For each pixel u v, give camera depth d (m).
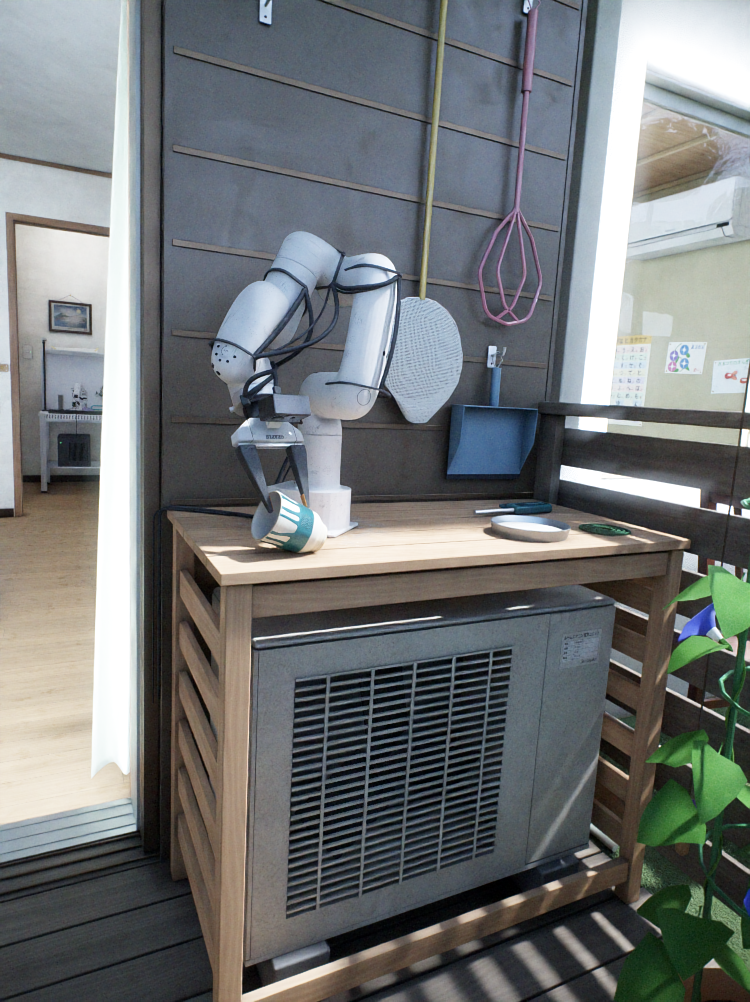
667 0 1.835
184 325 1.286
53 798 1.645
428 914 1.345
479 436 1.622
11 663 2.398
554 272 1.661
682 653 0.785
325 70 1.327
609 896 1.422
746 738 1.225
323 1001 1.139
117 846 1.489
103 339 6.583
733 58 1.981
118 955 1.208
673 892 0.877
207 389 1.326
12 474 4.819
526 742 1.298
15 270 4.651
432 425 1.572
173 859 1.385
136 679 1.485
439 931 1.178
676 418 1.298
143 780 1.438
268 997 1.035
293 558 0.970
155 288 1.282
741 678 0.774
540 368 1.691
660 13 1.832
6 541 4.136
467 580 1.075
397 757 1.157
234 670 0.912
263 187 1.310
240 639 0.909
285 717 1.050
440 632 1.160
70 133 4.034
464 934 1.205
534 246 1.583
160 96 1.232
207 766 1.072
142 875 1.406
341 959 1.108
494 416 1.632
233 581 0.881
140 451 1.376
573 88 1.596
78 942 1.231
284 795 1.073
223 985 0.987
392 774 1.161
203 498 1.358
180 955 1.215
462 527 1.277
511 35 1.499
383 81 1.384
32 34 2.886
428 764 1.268
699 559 1.769
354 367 1.035
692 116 2.028
